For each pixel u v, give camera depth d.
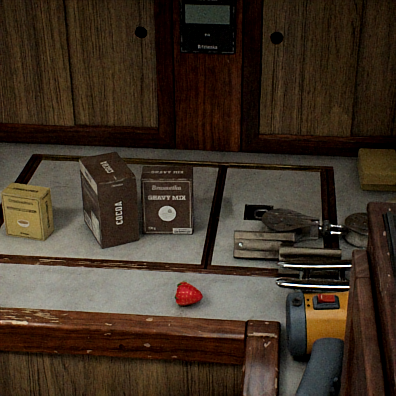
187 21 1.616
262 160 1.714
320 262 1.283
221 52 1.639
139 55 1.683
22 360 1.258
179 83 1.686
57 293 1.311
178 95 1.699
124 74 1.706
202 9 1.602
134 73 1.703
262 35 1.627
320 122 1.702
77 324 1.213
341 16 1.595
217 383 1.241
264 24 1.617
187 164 1.698
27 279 1.345
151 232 1.460
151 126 1.756
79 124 1.768
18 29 1.673
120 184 1.378
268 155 1.735
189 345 1.204
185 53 1.655
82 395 1.279
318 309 1.133
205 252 1.411
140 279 1.342
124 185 1.383
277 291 1.312
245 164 1.690
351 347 0.906
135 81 1.711
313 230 1.439
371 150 1.661
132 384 1.259
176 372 1.239
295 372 1.148
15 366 1.264
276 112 1.701
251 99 1.687
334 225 1.450
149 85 1.712
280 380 1.134
